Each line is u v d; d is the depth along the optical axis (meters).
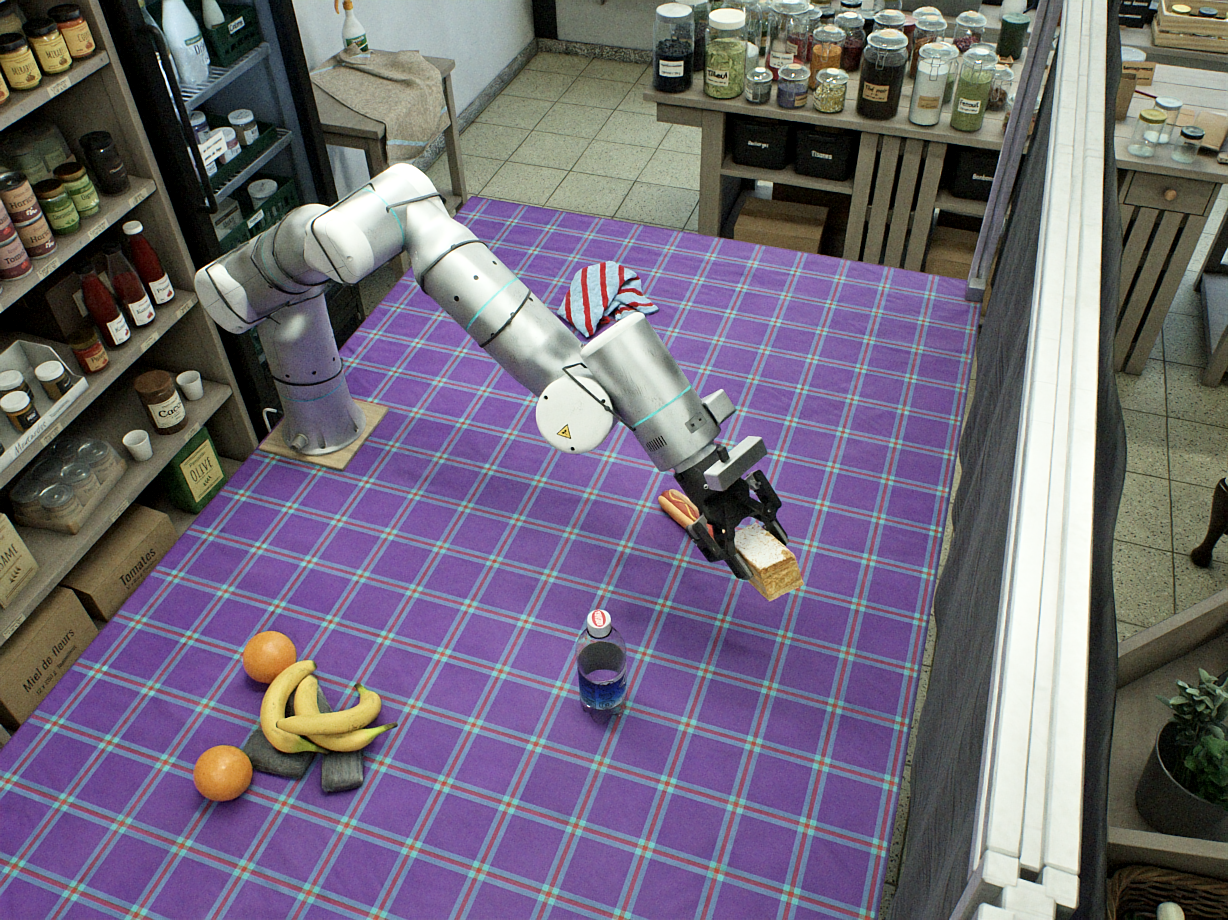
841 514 1.831
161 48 2.205
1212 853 1.359
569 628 1.665
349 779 1.455
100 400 2.807
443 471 1.923
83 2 2.112
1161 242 3.094
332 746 1.468
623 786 1.468
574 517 1.836
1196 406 3.320
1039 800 0.473
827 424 1.998
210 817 1.443
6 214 2.047
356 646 1.646
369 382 2.108
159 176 2.408
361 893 1.364
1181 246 3.082
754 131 3.319
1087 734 0.537
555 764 1.494
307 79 2.796
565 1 5.110
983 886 0.443
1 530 2.248
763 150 3.355
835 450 1.947
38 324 2.465
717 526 1.351
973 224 3.773
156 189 2.417
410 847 1.409
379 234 1.377
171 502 2.967
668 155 4.530
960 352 2.148
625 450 1.955
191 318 2.708
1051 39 1.893
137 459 2.627
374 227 1.371
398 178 1.414
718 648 1.633
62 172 2.207
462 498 1.873
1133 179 2.992
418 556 1.777
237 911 1.349
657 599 1.704
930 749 1.345
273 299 1.599
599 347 1.288
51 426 2.270
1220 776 1.373
